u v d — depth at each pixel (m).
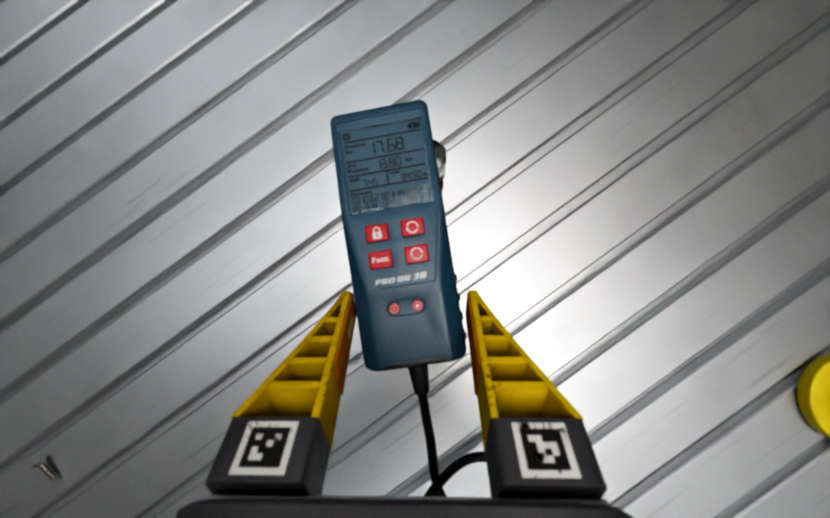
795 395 0.290
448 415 0.303
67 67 0.342
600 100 0.314
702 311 0.298
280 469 0.119
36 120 0.340
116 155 0.334
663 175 0.307
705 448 0.292
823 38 0.307
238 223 0.333
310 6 0.333
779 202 0.301
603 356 0.300
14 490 0.318
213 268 0.322
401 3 0.329
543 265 0.307
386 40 0.330
